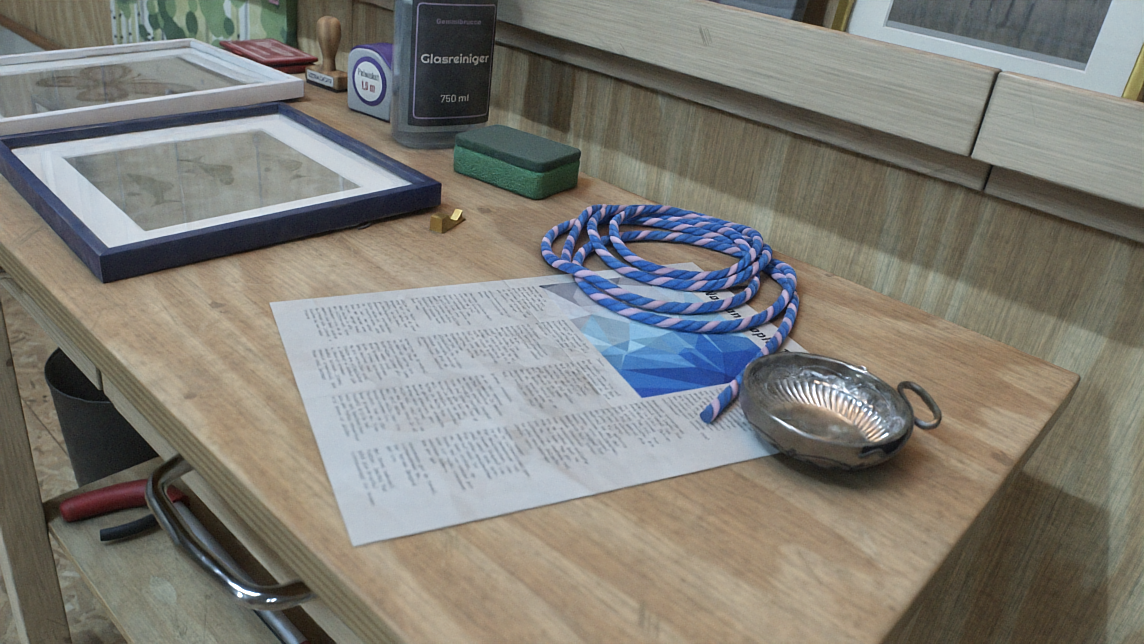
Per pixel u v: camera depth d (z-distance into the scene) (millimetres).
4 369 926
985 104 543
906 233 686
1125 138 494
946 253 668
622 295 545
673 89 775
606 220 669
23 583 1041
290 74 981
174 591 968
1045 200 589
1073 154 515
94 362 460
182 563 1007
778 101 641
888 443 397
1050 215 609
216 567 401
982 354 549
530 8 782
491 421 420
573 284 569
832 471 417
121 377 435
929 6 592
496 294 542
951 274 669
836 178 714
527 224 655
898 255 695
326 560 328
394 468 379
